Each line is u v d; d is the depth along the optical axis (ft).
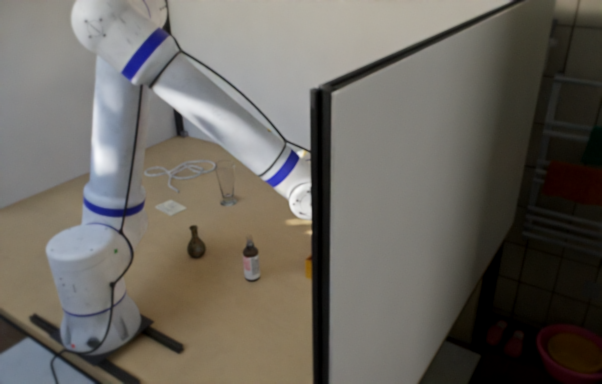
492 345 8.211
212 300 4.988
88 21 3.247
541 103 7.162
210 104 3.551
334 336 2.409
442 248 3.690
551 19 5.102
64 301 4.126
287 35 7.021
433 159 3.017
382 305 2.882
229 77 7.918
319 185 2.102
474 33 3.094
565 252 7.783
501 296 8.702
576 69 6.757
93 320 4.179
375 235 2.536
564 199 7.489
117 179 4.287
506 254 8.349
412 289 3.303
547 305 8.286
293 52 7.073
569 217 7.239
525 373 7.724
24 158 6.822
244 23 7.355
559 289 8.067
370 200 2.377
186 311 4.850
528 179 7.676
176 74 3.466
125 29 3.299
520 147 5.384
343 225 2.197
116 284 4.227
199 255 5.590
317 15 6.642
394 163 2.516
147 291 5.127
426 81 2.612
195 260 5.595
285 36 7.046
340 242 2.213
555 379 7.612
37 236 6.087
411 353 3.672
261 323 4.686
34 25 6.514
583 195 6.945
